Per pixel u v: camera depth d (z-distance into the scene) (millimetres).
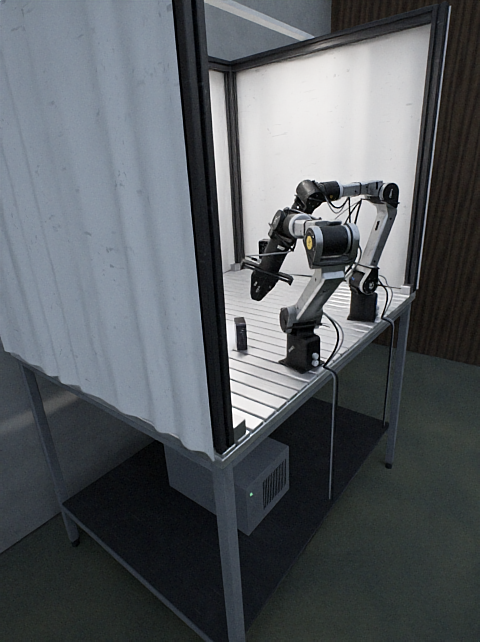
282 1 2254
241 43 2065
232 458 759
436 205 2634
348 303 1499
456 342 2833
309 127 1677
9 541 1588
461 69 2325
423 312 2911
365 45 1443
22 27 670
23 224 879
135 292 701
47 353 1040
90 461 1823
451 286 2735
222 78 1799
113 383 865
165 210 589
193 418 719
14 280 1041
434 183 2601
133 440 2005
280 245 1004
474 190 2475
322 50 1521
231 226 2041
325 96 1584
